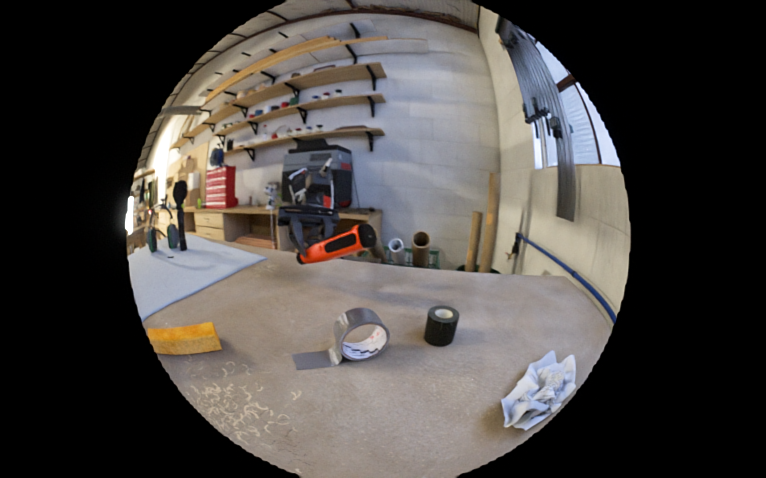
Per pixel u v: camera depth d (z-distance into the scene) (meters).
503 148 1.611
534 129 0.967
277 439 0.110
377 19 1.533
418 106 1.790
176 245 0.613
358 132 1.826
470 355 0.275
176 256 0.536
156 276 0.344
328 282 0.520
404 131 1.877
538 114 0.729
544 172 0.914
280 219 0.453
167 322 0.210
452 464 0.081
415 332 0.343
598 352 0.119
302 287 0.483
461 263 2.030
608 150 0.273
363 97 1.710
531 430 0.077
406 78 1.735
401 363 0.270
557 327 0.286
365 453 0.117
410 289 0.503
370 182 2.051
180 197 0.553
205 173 2.519
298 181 0.540
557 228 0.794
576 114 0.474
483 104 1.637
